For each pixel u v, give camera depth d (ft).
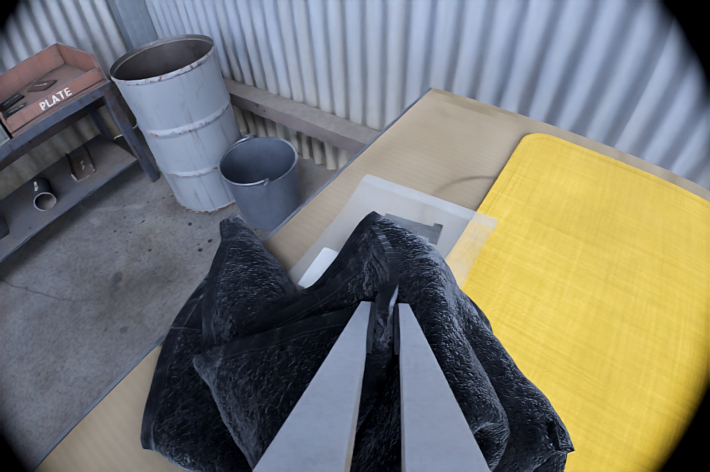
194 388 0.624
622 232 0.819
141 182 5.412
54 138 5.412
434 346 0.436
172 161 4.188
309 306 0.583
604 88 2.430
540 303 0.713
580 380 0.604
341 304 0.568
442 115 1.202
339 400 0.286
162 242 4.568
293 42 4.142
